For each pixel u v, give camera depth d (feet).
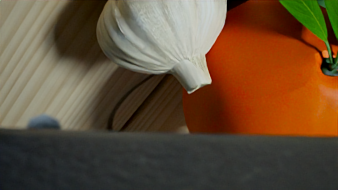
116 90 1.013
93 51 0.895
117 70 0.965
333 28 0.749
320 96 0.733
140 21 0.690
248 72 0.758
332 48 0.752
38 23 0.790
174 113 1.171
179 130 1.243
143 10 0.687
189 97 0.847
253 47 0.768
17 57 0.830
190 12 0.697
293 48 0.747
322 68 0.741
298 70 0.736
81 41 0.863
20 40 0.802
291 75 0.737
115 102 1.044
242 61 0.766
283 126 0.745
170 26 0.697
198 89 0.818
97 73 0.948
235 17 0.823
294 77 0.736
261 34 0.775
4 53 0.810
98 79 0.963
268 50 0.757
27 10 0.759
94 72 0.942
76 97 0.980
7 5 0.735
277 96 0.740
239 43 0.780
